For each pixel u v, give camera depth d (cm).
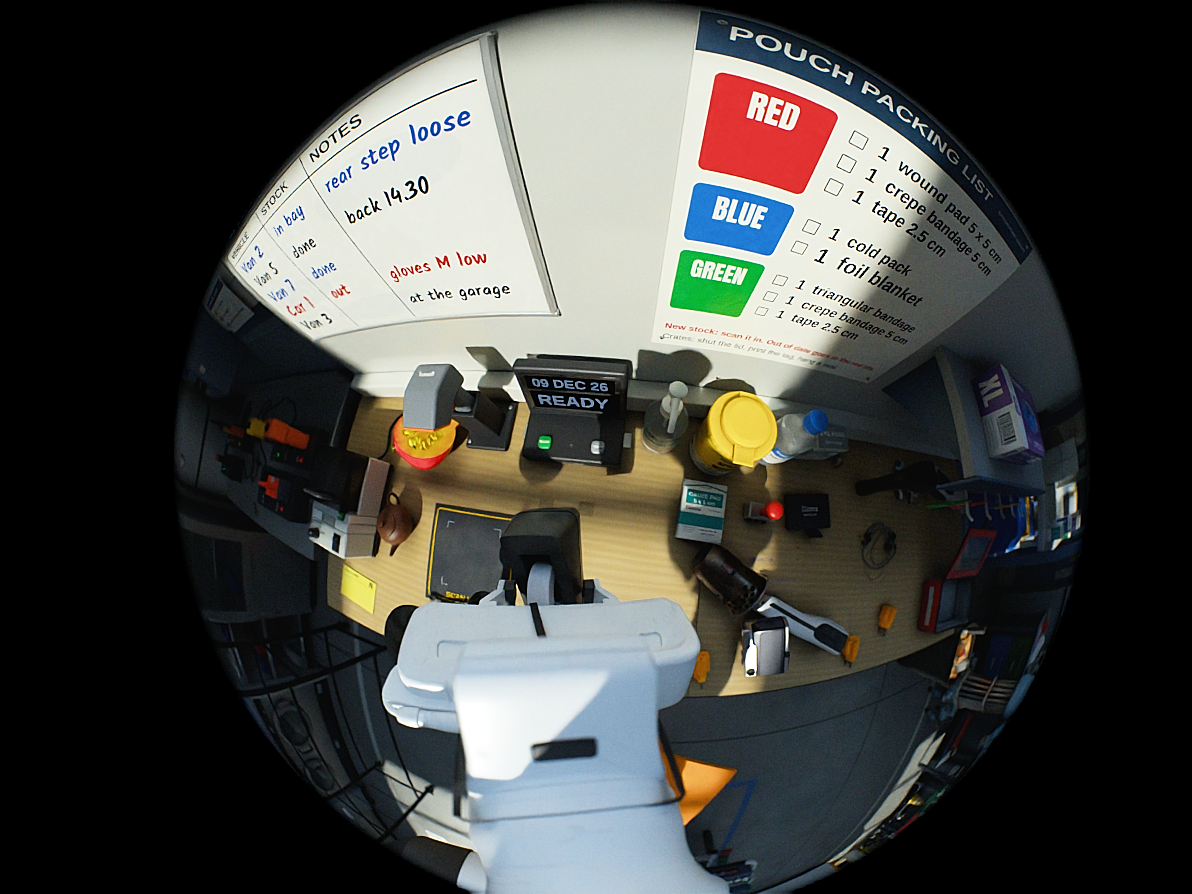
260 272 12.3
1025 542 49.2
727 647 45.2
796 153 11.6
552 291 30.6
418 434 45.4
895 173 9.1
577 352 43.5
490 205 18.1
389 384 49.3
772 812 86.8
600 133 12.9
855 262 19.5
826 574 48.7
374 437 52.6
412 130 8.5
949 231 10.6
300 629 91.7
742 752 103.9
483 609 16.6
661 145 13.7
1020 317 11.4
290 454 45.7
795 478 53.4
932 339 25.0
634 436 54.4
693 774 43.2
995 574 125.3
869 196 12.5
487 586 46.4
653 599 20.7
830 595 47.6
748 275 25.0
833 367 37.4
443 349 42.9
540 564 22.8
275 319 27.7
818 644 39.5
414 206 16.2
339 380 53.7
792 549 49.9
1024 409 16.3
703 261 24.3
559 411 50.3
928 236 12.7
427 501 49.8
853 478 53.8
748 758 102.5
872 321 26.2
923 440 50.4
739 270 24.6
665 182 16.9
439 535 48.1
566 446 49.9
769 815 86.0
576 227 21.9
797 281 24.2
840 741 101.5
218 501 52.7
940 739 82.8
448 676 10.7
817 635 39.9
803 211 16.5
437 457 45.1
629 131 12.7
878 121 5.4
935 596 42.2
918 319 22.8
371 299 27.4
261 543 71.5
